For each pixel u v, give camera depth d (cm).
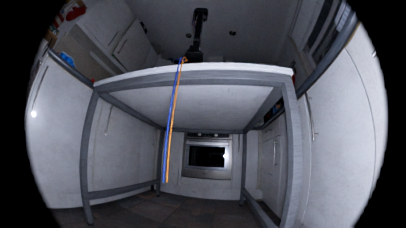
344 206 13.7
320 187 32.5
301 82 131.3
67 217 18.0
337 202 18.4
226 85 52.4
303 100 55.6
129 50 120.7
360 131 15.8
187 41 194.6
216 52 219.0
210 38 186.6
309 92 49.0
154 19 143.1
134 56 134.0
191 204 112.5
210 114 90.2
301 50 113.4
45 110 22.7
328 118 34.7
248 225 66.8
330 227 14.7
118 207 67.4
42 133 20.0
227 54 221.6
